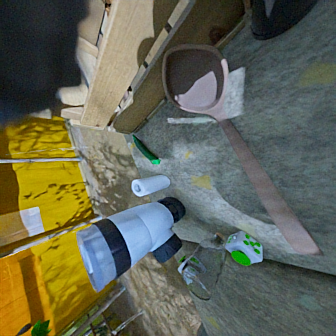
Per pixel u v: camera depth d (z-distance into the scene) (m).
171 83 0.145
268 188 0.110
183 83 0.146
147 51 0.131
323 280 0.136
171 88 0.150
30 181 2.831
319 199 0.120
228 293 0.211
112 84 0.158
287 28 0.112
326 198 0.117
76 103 0.235
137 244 0.140
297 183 0.129
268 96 0.132
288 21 0.106
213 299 0.236
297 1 0.093
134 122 0.260
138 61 0.139
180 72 0.135
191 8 0.107
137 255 0.139
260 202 0.154
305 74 0.112
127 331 3.626
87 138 2.892
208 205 0.206
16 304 2.066
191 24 0.118
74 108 0.201
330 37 0.100
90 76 0.302
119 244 0.129
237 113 0.154
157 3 0.098
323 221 0.121
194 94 0.156
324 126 0.110
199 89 0.150
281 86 0.124
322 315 0.134
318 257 0.128
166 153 0.252
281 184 0.137
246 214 0.168
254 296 0.181
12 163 2.760
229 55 0.149
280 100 0.126
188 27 0.120
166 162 0.257
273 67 0.125
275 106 0.129
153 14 0.104
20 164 2.842
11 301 2.048
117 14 0.098
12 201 2.522
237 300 0.201
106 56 0.125
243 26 0.133
